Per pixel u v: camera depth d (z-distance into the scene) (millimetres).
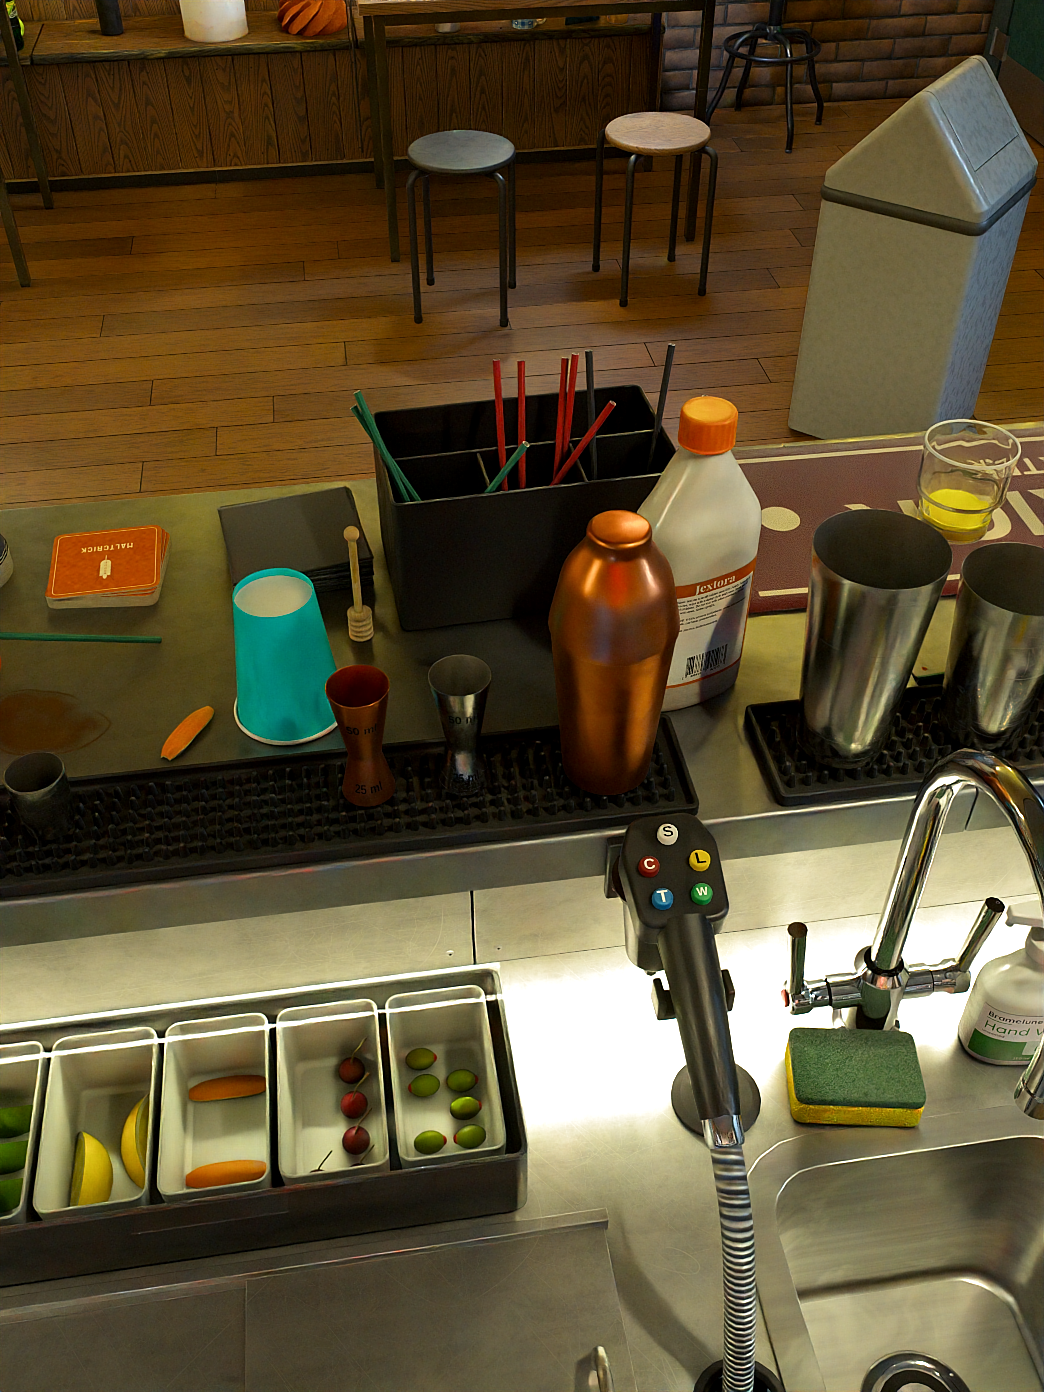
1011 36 4903
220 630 1114
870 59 5065
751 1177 947
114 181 4514
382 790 942
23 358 3636
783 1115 988
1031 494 1257
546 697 1051
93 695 1054
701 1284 894
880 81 5123
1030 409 3417
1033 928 952
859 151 2828
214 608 1137
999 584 965
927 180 2775
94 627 1118
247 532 1173
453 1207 912
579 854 953
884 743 971
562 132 4602
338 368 3589
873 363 3086
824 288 3053
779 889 1084
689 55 4949
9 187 4476
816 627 900
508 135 4581
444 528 1047
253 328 3763
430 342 3698
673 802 961
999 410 3414
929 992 1007
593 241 3975
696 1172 954
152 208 4400
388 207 3966
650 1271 901
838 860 1070
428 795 956
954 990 1009
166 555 1182
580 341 3700
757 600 1136
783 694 1053
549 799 959
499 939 1072
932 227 2825
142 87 4302
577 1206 935
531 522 1060
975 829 1004
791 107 4680
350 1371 839
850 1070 977
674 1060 1023
